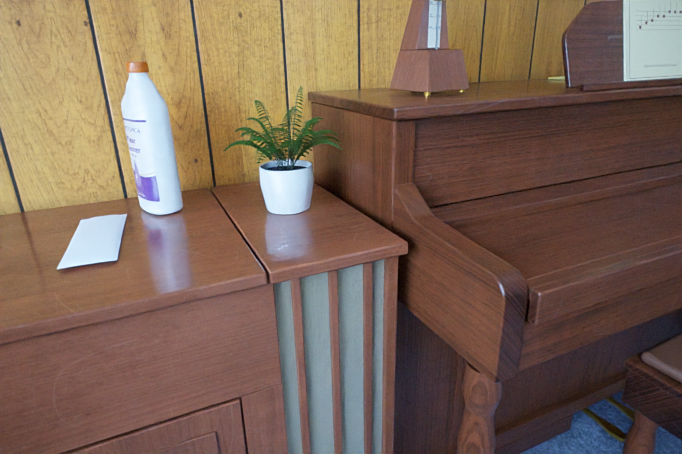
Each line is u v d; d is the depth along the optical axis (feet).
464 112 2.329
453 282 1.999
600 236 2.241
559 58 4.125
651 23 3.108
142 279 1.823
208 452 2.040
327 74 3.249
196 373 1.906
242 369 1.997
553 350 1.991
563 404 3.844
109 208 2.696
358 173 2.688
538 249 2.111
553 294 1.765
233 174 3.189
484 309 1.835
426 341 2.936
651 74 3.164
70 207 2.730
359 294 2.184
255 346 1.988
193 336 1.846
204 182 3.121
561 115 2.741
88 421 1.770
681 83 3.070
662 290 2.228
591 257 2.019
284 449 2.250
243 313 1.910
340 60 3.257
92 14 2.559
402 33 3.395
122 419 1.829
